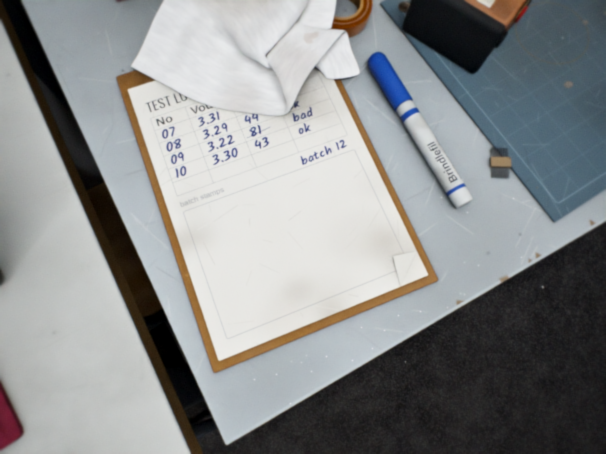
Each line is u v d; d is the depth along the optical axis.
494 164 0.307
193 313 0.279
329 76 0.322
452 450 1.061
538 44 0.337
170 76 0.319
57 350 0.272
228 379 0.269
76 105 0.319
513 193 0.305
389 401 1.089
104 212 0.998
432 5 0.301
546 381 1.108
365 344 0.276
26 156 0.308
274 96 0.317
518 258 0.292
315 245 0.288
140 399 0.265
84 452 0.256
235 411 0.264
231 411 0.264
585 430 1.078
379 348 0.275
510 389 1.102
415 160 0.311
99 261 0.288
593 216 0.301
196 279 0.281
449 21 0.302
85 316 0.278
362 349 0.275
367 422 1.075
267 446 1.057
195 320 0.278
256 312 0.276
